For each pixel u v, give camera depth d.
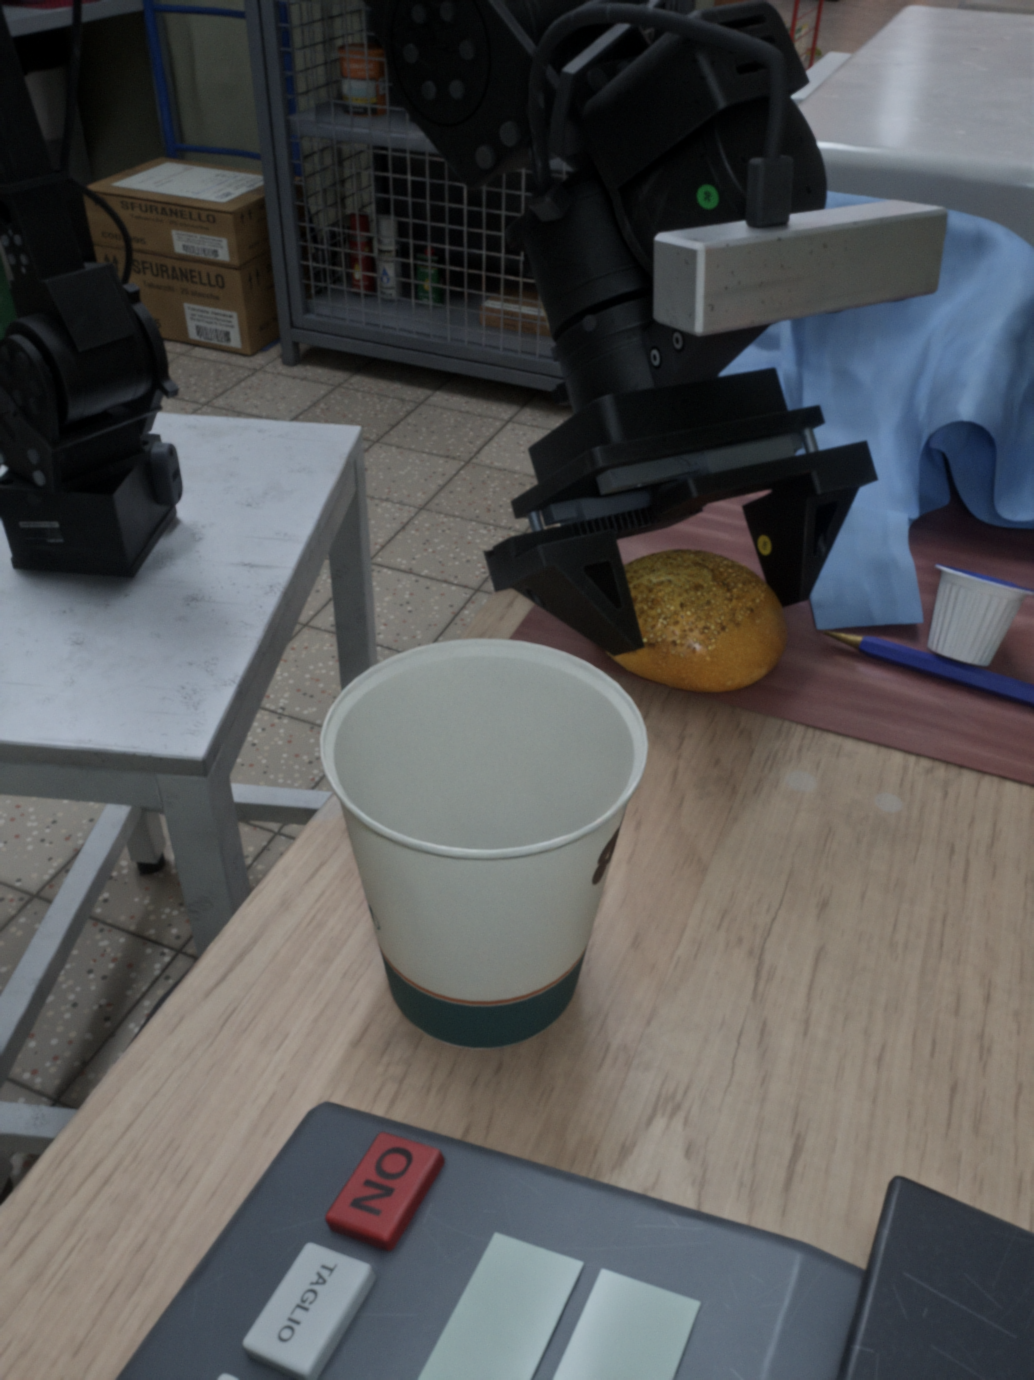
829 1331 0.202
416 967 0.294
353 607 1.100
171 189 2.515
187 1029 0.320
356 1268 0.228
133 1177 0.285
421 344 2.412
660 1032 0.322
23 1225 0.275
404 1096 0.305
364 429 2.335
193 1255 0.271
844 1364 0.180
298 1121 0.298
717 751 0.417
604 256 0.415
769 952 0.345
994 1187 0.289
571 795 0.323
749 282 0.324
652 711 0.435
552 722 0.317
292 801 1.285
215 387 2.479
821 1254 0.213
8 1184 1.053
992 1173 0.291
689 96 0.360
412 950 0.289
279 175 2.318
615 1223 0.227
